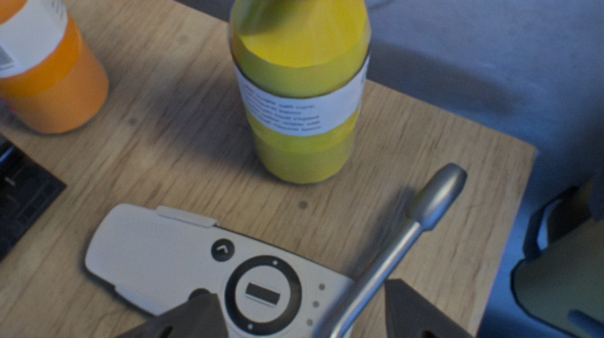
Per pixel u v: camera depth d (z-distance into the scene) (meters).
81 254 0.287
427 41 0.340
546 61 0.306
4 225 0.288
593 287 0.302
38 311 0.273
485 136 0.316
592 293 0.308
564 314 0.362
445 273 0.280
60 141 0.318
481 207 0.296
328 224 0.293
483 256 0.284
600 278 0.292
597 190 0.286
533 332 0.801
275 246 0.272
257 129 0.254
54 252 0.287
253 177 0.306
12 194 0.295
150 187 0.304
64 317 0.272
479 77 0.347
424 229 0.251
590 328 0.352
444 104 0.392
